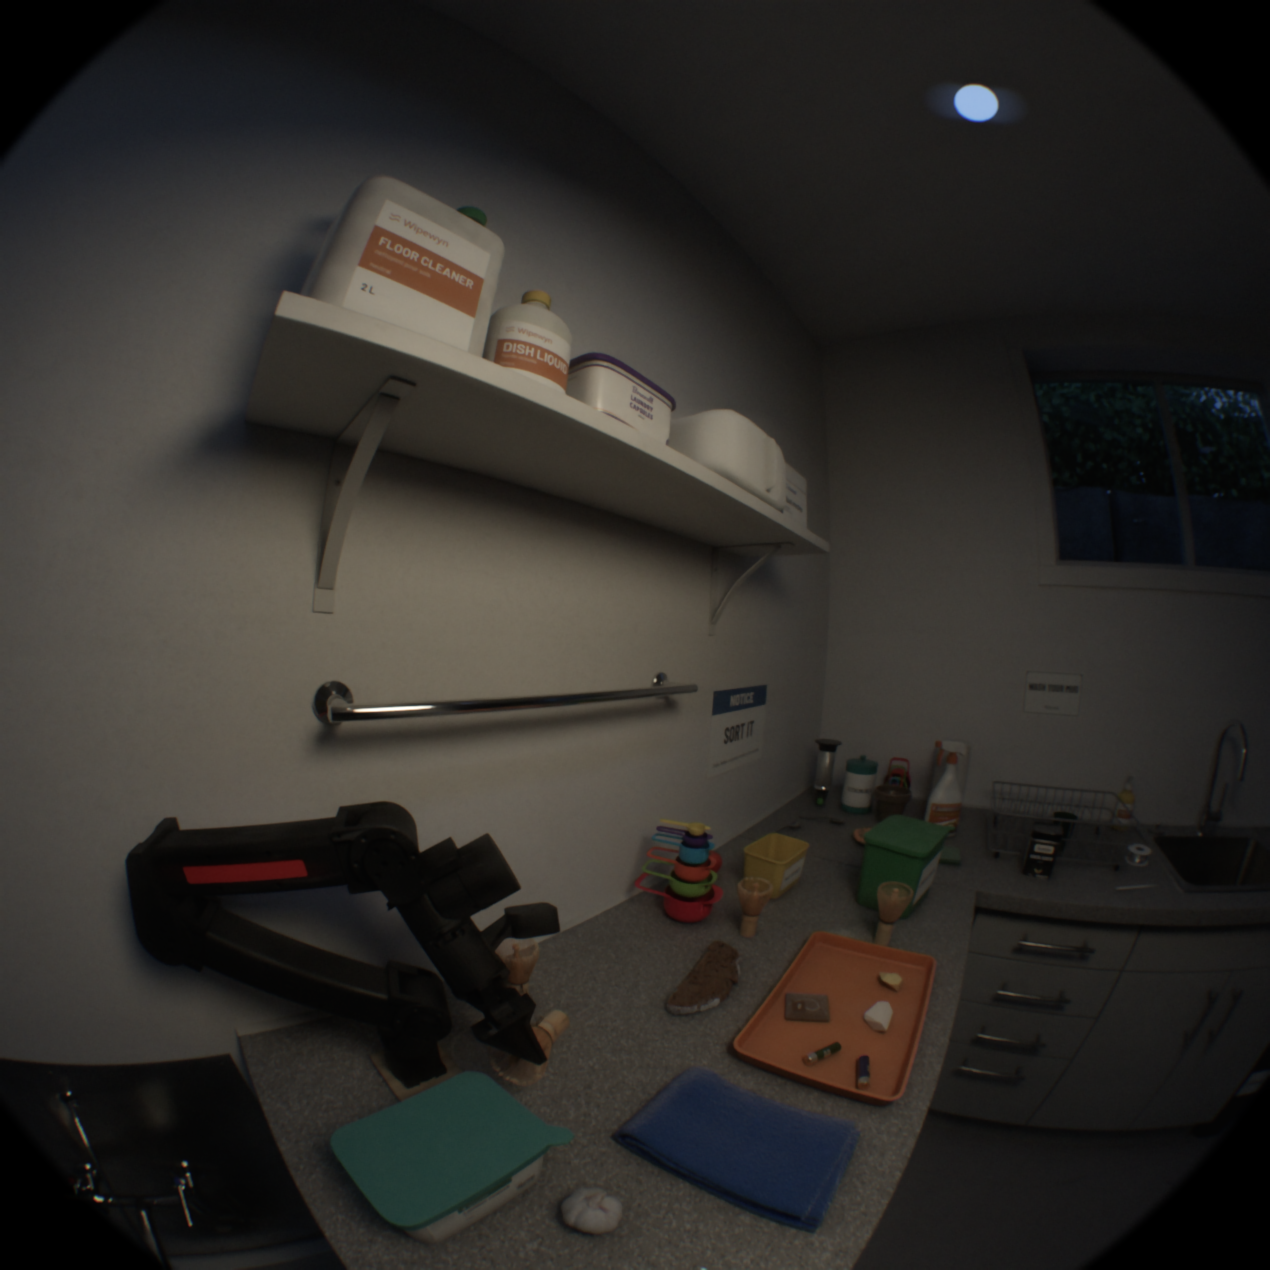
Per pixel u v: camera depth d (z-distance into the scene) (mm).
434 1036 327
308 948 324
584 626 730
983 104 367
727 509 687
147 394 262
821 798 1343
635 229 774
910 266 1034
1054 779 1039
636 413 557
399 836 333
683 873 742
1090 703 979
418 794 528
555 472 562
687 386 917
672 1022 484
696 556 953
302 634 423
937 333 1287
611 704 782
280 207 307
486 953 356
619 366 523
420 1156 189
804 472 1421
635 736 832
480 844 385
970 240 827
